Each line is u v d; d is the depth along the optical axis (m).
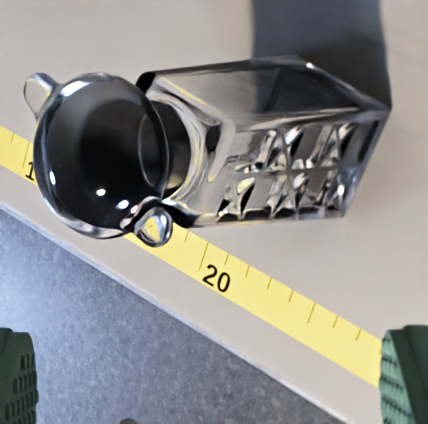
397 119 0.353
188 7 0.402
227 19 0.392
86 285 1.687
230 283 0.407
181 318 0.427
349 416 0.381
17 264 1.782
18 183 0.473
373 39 0.355
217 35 0.395
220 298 0.411
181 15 0.405
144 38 0.418
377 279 0.366
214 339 0.418
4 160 0.477
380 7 0.351
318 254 0.380
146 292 0.435
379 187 0.361
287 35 0.376
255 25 0.384
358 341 0.374
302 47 0.373
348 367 0.378
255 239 0.397
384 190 0.360
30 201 0.470
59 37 0.446
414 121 0.349
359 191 0.366
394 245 0.360
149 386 1.631
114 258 0.443
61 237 0.461
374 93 0.357
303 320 0.388
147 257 0.432
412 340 0.190
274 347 0.398
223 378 1.539
